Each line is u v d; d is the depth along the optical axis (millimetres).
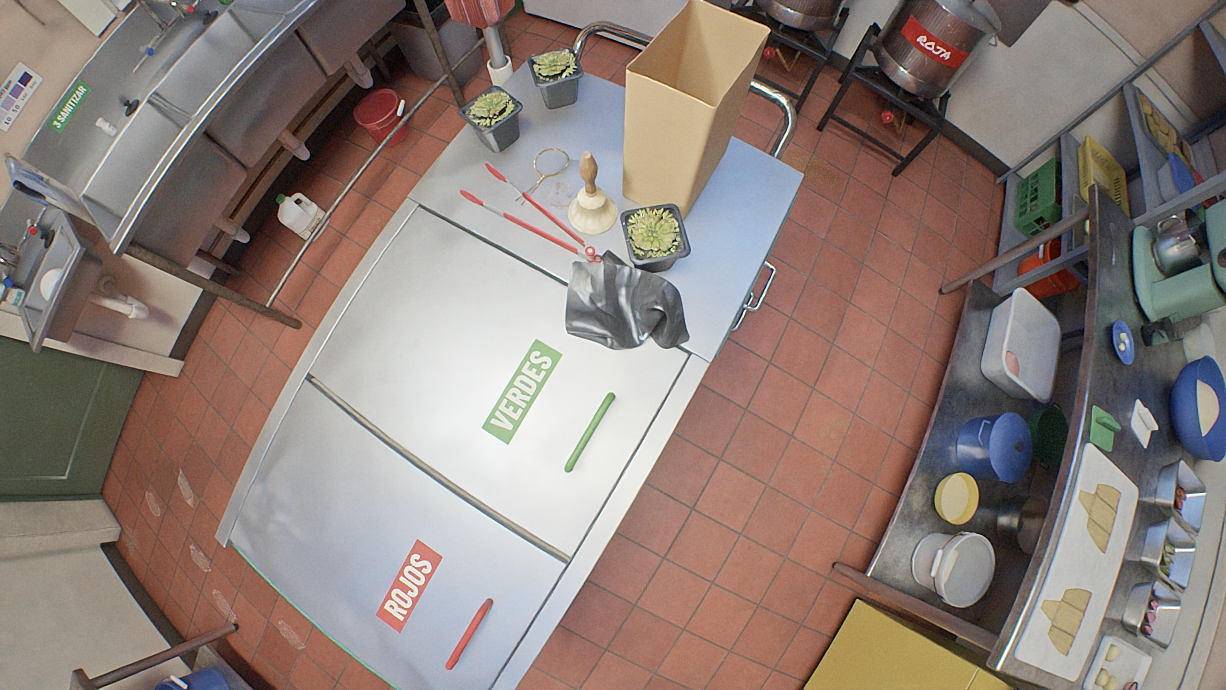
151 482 1410
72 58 558
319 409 626
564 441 623
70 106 620
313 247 1657
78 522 1117
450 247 685
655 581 1403
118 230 708
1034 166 1585
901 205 1729
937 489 1210
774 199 711
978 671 673
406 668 542
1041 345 1306
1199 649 388
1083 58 990
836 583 1396
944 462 1275
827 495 1467
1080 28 905
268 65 903
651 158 569
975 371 1345
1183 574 510
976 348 1363
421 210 701
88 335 1002
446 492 605
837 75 1895
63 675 624
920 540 1220
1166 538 577
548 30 1925
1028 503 1161
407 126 1755
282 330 1577
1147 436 635
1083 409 660
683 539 1435
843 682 1070
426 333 655
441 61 1507
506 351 650
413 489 604
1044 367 1251
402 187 1715
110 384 1322
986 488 1253
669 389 642
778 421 1524
